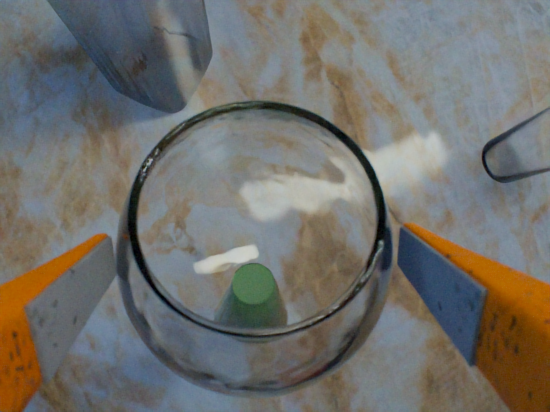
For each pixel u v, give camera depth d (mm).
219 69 455
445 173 451
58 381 399
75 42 453
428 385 416
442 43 474
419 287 100
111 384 402
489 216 446
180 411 401
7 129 435
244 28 464
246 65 458
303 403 408
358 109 456
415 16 478
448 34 477
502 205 449
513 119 465
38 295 73
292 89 456
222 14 466
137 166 436
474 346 73
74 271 88
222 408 404
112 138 439
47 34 453
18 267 414
